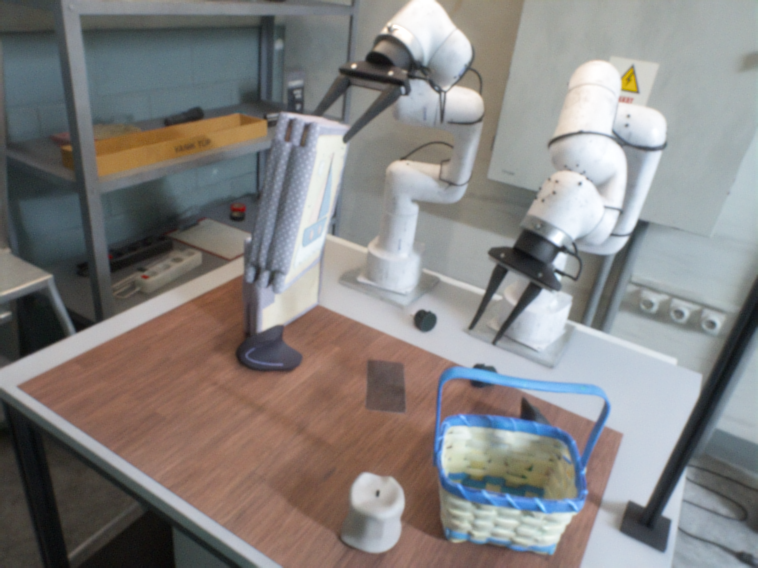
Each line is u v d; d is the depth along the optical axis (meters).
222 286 1.284
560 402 1.052
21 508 1.655
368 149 2.444
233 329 1.142
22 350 1.879
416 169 1.228
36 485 1.059
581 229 0.839
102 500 1.707
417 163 1.242
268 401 0.968
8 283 1.229
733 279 1.910
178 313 1.171
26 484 1.068
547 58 1.744
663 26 1.566
